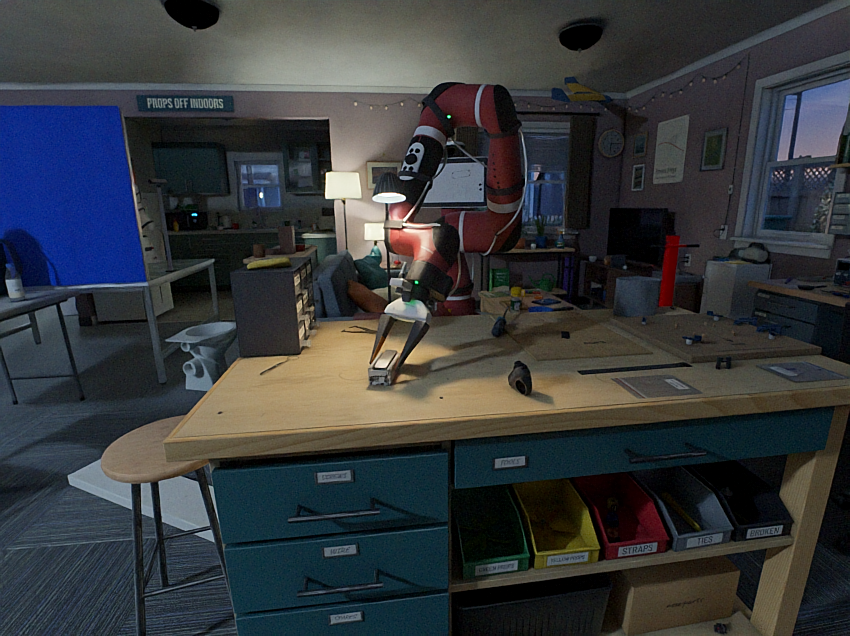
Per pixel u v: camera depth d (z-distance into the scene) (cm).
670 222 419.6
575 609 100.1
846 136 242.8
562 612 99.8
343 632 81.9
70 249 268.2
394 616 82.6
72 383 305.3
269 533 74.7
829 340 227.9
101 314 462.7
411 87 444.6
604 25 294.3
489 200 126.4
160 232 497.1
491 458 77.1
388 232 104.6
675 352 101.3
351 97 443.6
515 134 111.9
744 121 329.0
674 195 412.1
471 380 89.0
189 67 369.7
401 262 480.1
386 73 398.1
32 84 399.9
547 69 391.0
